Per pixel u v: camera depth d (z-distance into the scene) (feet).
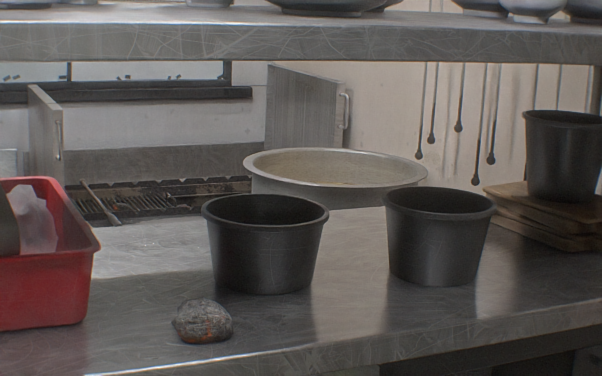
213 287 3.537
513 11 3.964
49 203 3.930
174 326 2.997
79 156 9.586
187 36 2.559
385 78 8.040
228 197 3.772
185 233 4.256
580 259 4.123
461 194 3.950
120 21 2.466
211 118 10.318
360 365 3.125
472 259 3.667
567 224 4.204
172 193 9.814
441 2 6.638
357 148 8.628
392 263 3.770
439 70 7.214
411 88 7.636
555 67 5.894
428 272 3.637
